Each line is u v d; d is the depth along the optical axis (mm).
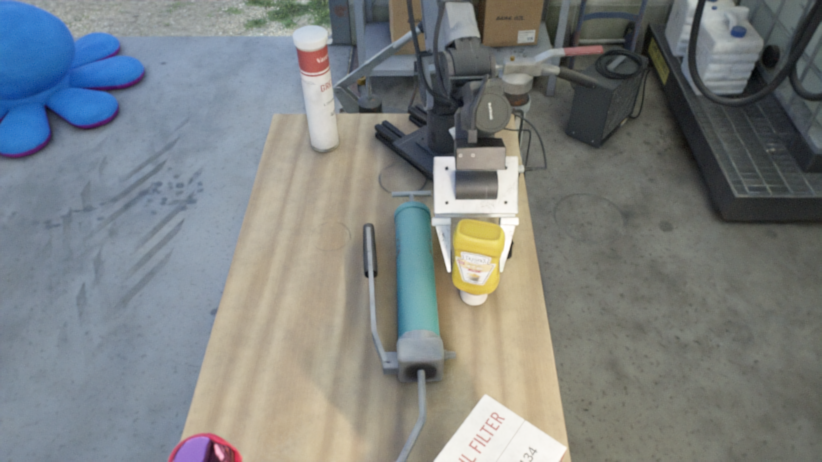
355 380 863
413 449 793
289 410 833
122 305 2098
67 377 1910
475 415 664
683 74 2780
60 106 2791
